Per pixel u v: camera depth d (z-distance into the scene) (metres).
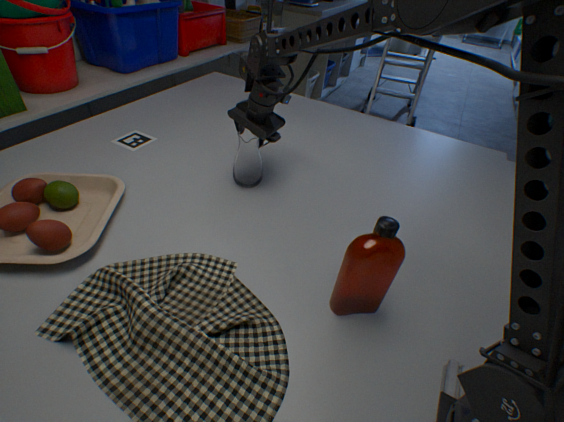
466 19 0.284
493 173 1.014
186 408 0.443
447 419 0.398
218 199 0.803
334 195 0.856
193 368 0.483
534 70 0.245
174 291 0.585
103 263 0.623
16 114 1.026
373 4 0.366
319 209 0.805
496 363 0.310
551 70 0.236
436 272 0.674
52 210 0.718
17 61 1.066
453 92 4.016
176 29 1.509
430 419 0.458
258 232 0.724
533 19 0.236
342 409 0.459
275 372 0.482
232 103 1.276
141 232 0.694
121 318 0.537
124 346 0.500
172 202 0.780
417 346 0.543
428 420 0.457
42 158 0.878
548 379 0.266
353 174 0.943
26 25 0.996
